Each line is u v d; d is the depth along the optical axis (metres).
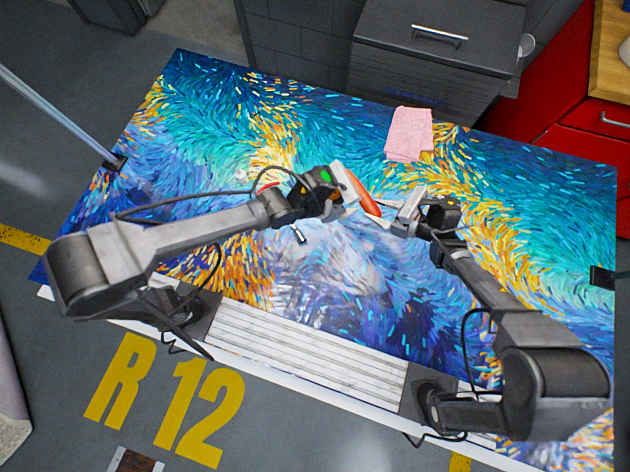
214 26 2.207
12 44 2.128
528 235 0.823
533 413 0.301
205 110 0.946
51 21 2.202
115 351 1.502
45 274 0.778
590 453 0.665
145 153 0.894
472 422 0.436
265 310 0.753
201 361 1.489
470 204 0.851
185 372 1.473
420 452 1.378
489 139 0.921
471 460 1.371
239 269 0.786
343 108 0.953
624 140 1.088
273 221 0.452
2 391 1.404
